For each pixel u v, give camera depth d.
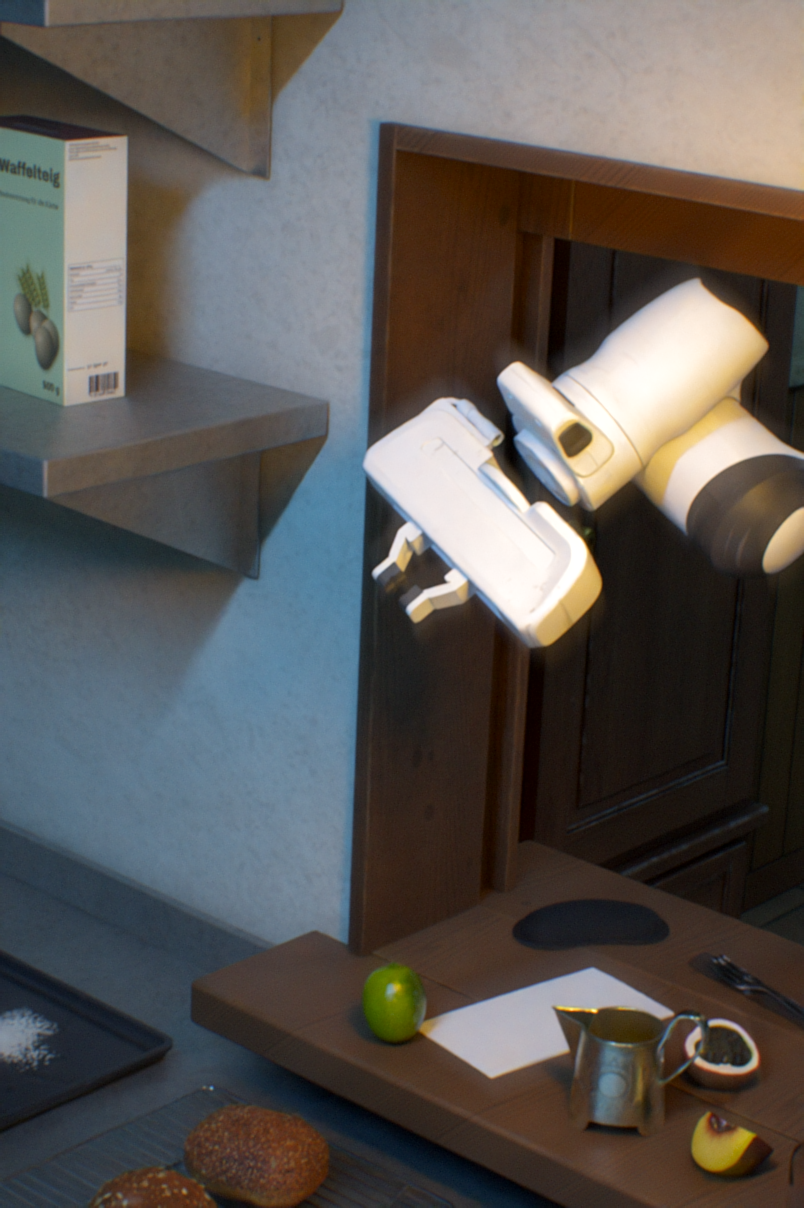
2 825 2.477
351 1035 2.034
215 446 1.988
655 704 3.150
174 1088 2.101
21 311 2.032
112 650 2.331
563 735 3.018
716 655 3.227
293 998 2.091
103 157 1.977
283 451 2.126
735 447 1.820
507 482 1.778
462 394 2.089
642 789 3.185
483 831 2.293
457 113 1.924
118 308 2.025
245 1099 2.089
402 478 1.820
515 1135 1.895
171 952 2.338
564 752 3.028
